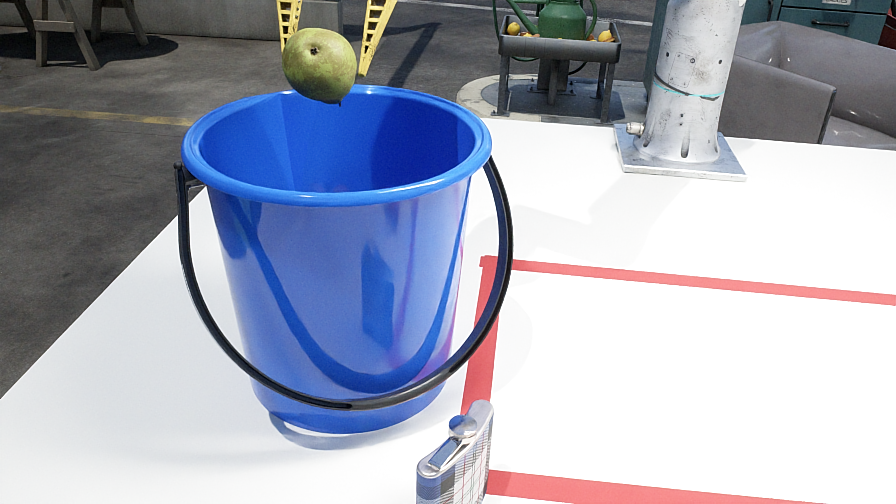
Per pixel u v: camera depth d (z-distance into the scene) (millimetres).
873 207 1140
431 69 4559
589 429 686
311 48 535
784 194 1171
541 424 690
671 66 1184
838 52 2551
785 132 2181
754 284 924
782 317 861
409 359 645
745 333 830
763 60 2634
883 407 725
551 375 754
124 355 758
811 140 2118
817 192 1183
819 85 2058
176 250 950
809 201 1151
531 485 624
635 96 3738
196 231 997
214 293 865
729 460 656
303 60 534
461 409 704
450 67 4613
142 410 687
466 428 524
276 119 726
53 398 696
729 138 1388
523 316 846
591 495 616
